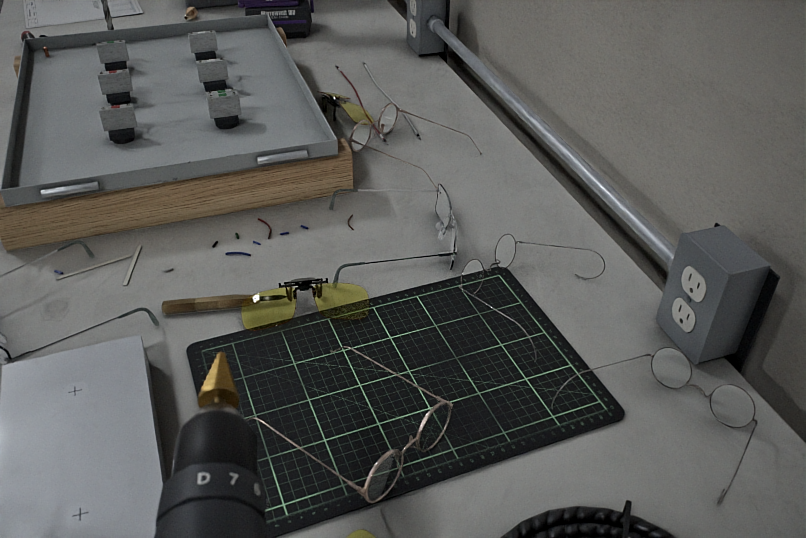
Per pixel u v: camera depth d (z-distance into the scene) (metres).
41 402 0.634
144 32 1.199
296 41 1.373
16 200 0.822
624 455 0.643
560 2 1.001
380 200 0.955
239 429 0.382
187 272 0.834
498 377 0.709
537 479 0.622
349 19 1.465
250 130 0.965
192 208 0.905
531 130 1.155
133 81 1.078
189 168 0.866
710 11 0.737
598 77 0.949
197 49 1.120
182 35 1.219
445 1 1.268
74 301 0.794
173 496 0.345
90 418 0.621
